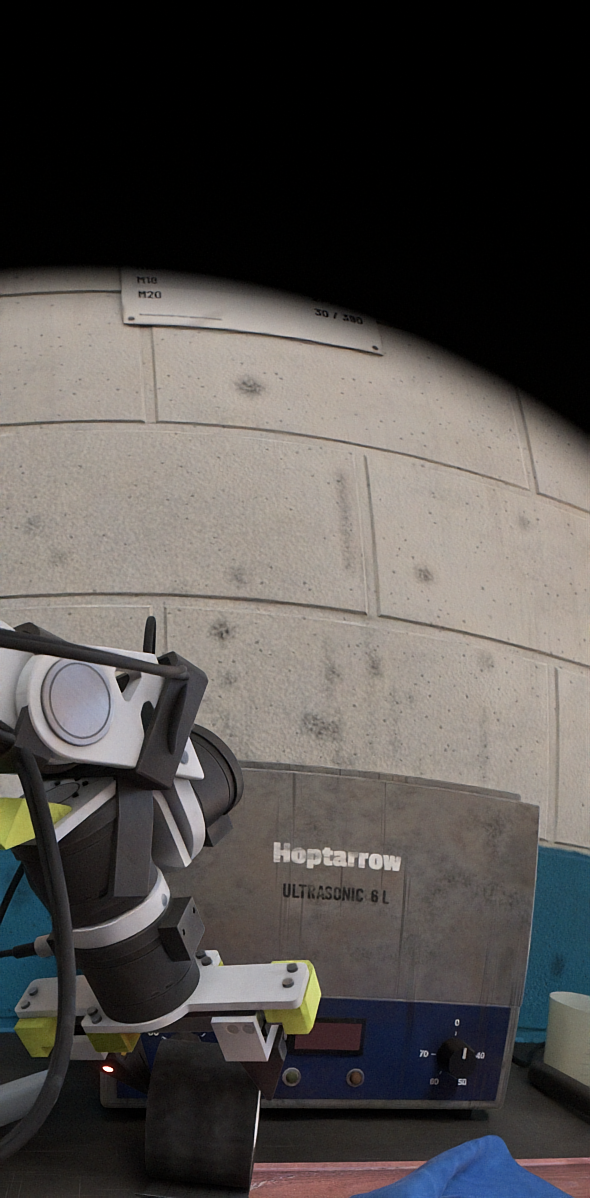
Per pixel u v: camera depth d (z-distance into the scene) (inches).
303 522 22.39
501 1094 21.42
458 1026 20.56
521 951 19.54
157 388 19.82
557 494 19.78
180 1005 14.50
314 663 25.10
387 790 18.00
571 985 29.84
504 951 19.59
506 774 26.22
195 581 23.94
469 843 18.39
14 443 21.33
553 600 22.41
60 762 10.76
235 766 13.48
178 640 25.08
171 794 12.55
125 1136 21.64
